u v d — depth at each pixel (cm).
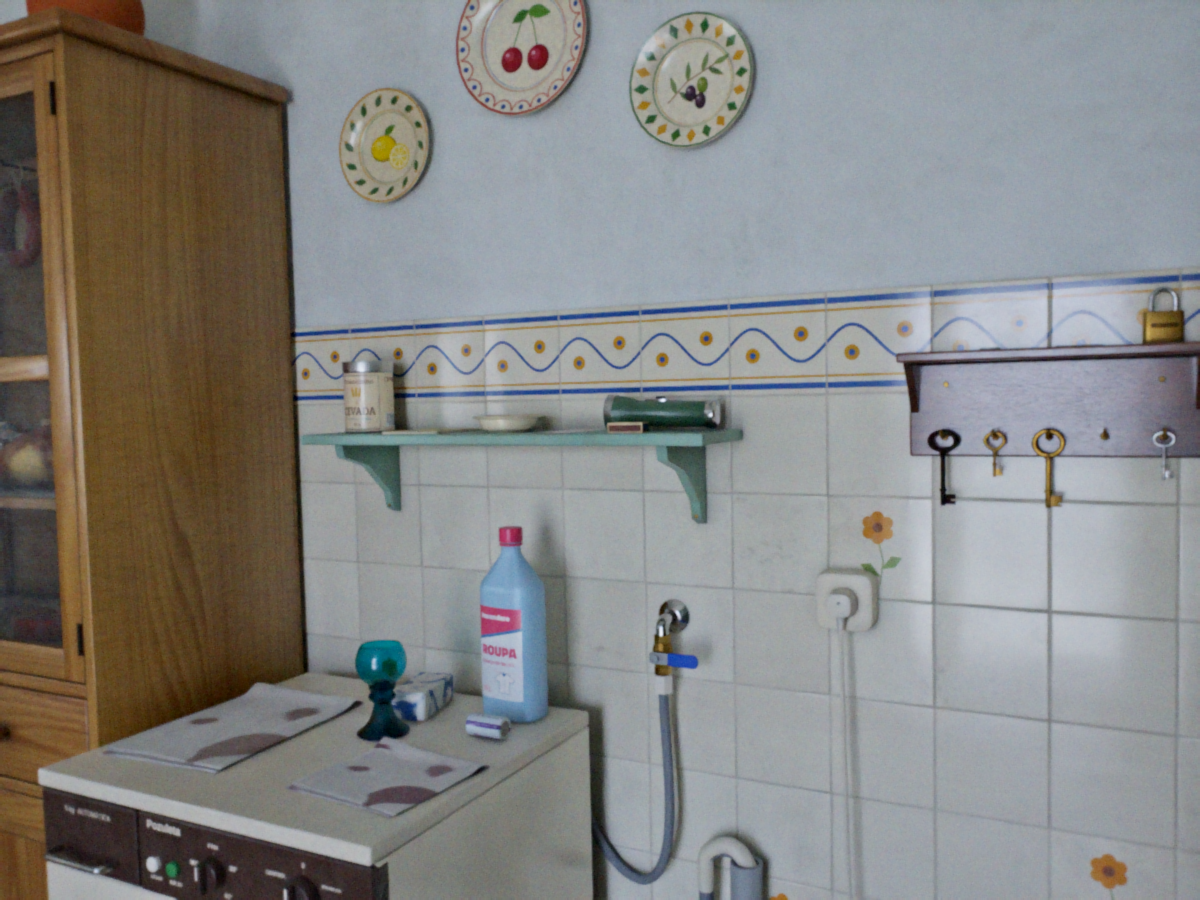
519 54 168.4
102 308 157.4
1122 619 132.0
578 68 164.2
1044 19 132.5
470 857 132.1
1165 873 131.4
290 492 193.3
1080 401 131.3
